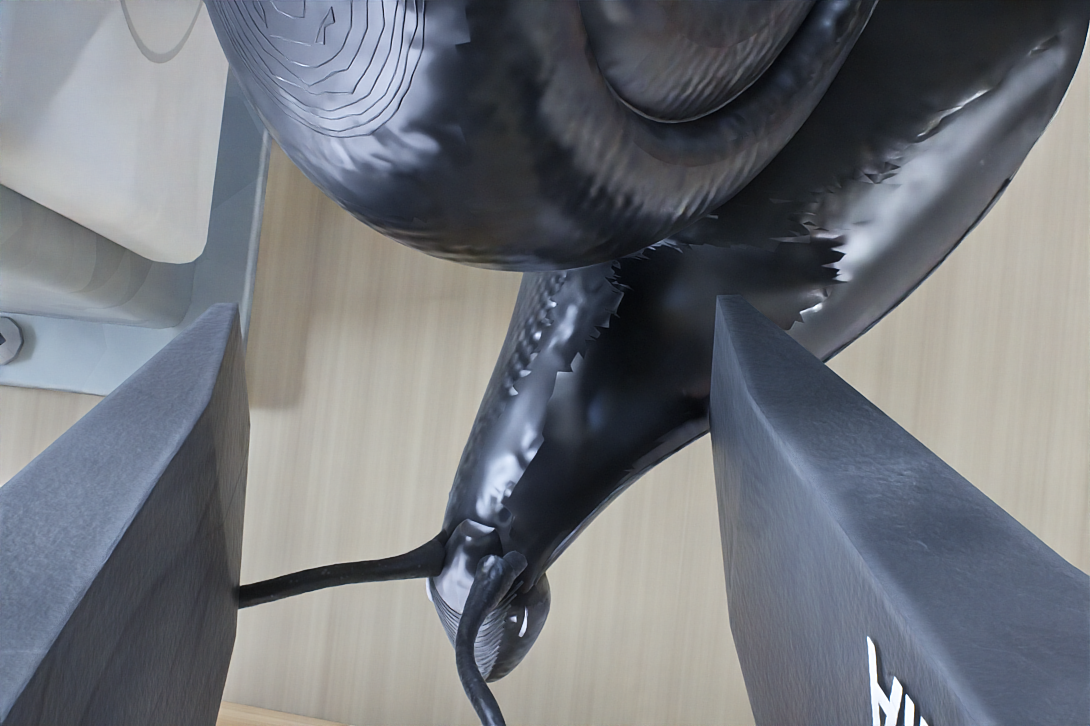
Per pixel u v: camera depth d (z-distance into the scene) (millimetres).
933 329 264
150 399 110
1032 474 262
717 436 126
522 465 126
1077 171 265
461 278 266
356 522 264
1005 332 263
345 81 97
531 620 125
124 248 225
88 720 92
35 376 263
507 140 98
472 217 103
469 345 266
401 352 266
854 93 130
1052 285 264
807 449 104
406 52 94
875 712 93
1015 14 130
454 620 127
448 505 128
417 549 125
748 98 119
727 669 261
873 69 130
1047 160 265
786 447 104
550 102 97
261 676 263
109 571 94
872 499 99
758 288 131
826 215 131
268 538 264
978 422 263
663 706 261
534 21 94
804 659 105
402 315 266
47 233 195
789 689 109
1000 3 129
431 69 95
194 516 108
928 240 135
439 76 95
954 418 263
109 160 182
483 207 102
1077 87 266
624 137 103
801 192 131
